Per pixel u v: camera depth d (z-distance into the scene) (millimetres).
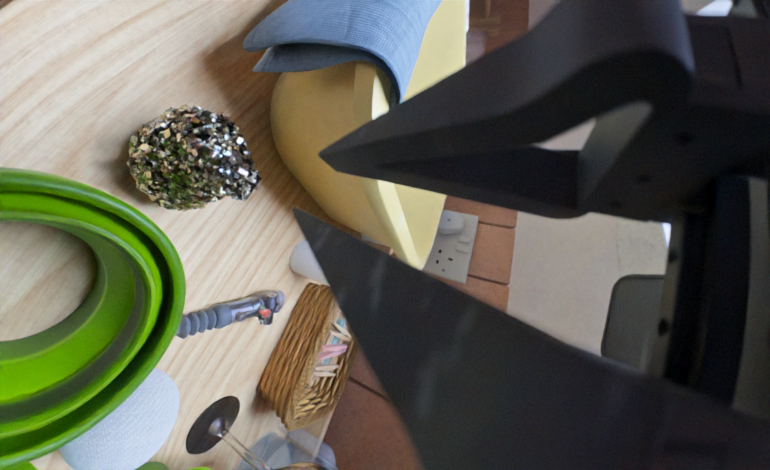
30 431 70
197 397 192
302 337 267
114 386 99
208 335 195
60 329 103
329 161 72
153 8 120
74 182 73
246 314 202
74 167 106
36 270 97
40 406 72
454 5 274
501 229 445
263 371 265
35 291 97
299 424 240
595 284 273
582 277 291
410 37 110
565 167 59
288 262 274
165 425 121
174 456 176
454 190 66
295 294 297
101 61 106
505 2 1043
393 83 114
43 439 69
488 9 683
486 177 61
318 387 336
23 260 92
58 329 103
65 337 99
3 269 85
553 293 315
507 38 838
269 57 136
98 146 114
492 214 467
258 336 250
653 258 225
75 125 103
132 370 105
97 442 93
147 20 119
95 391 86
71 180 77
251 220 217
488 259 422
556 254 340
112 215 92
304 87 175
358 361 388
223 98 172
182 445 182
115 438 98
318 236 53
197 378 190
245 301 211
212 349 200
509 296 377
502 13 978
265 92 204
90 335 102
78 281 114
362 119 119
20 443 63
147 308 105
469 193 65
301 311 291
